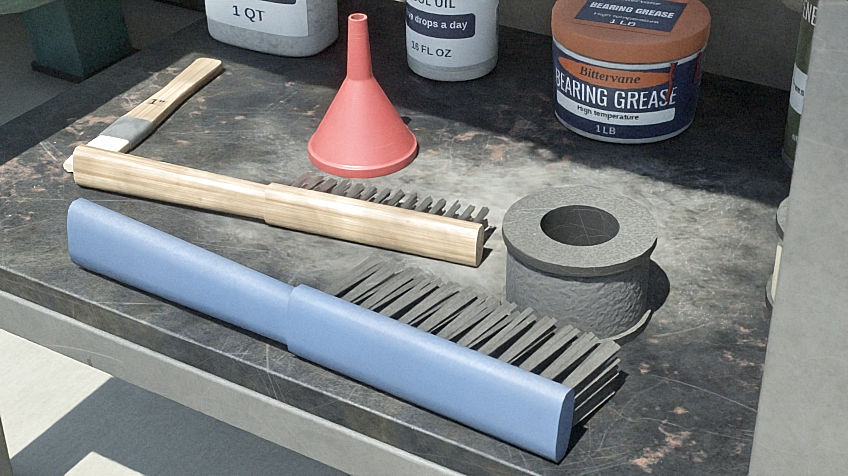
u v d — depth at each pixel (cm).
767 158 95.5
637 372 75.4
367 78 93.1
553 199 80.0
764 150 96.5
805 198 53.4
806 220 53.8
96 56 170.8
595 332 76.6
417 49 105.7
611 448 70.1
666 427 71.5
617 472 68.6
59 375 121.7
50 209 90.6
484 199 91.2
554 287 75.4
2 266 85.0
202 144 98.0
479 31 104.3
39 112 102.5
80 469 111.3
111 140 96.7
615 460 69.4
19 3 134.4
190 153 96.9
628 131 96.5
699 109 101.9
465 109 102.2
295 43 109.1
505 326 75.0
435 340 70.8
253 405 77.6
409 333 71.3
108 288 82.8
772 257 85.0
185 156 96.5
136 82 106.6
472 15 103.3
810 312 55.6
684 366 75.8
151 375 81.4
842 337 55.4
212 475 110.5
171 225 88.8
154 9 190.9
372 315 72.7
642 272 76.5
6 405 118.2
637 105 95.3
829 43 50.0
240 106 103.0
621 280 75.4
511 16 164.5
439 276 83.5
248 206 87.9
